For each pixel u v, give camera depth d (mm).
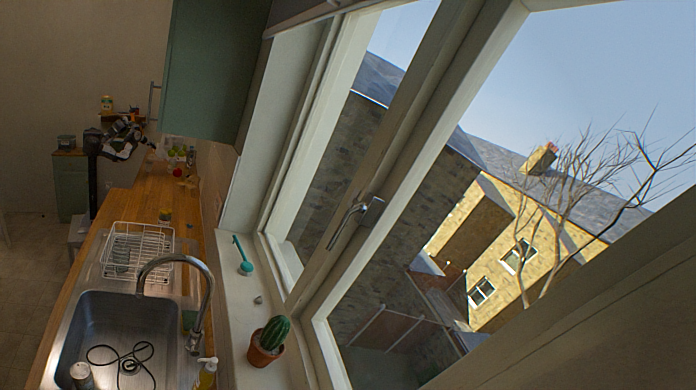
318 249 601
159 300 1070
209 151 1525
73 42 1588
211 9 537
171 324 1125
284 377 679
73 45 1609
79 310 1016
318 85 571
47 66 1733
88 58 1715
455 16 174
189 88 757
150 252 1238
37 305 2121
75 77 1845
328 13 252
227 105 798
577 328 119
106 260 1119
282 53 545
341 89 596
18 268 2361
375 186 411
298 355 666
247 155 832
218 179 1152
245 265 891
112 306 1098
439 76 234
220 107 807
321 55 503
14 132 2216
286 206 978
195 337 869
